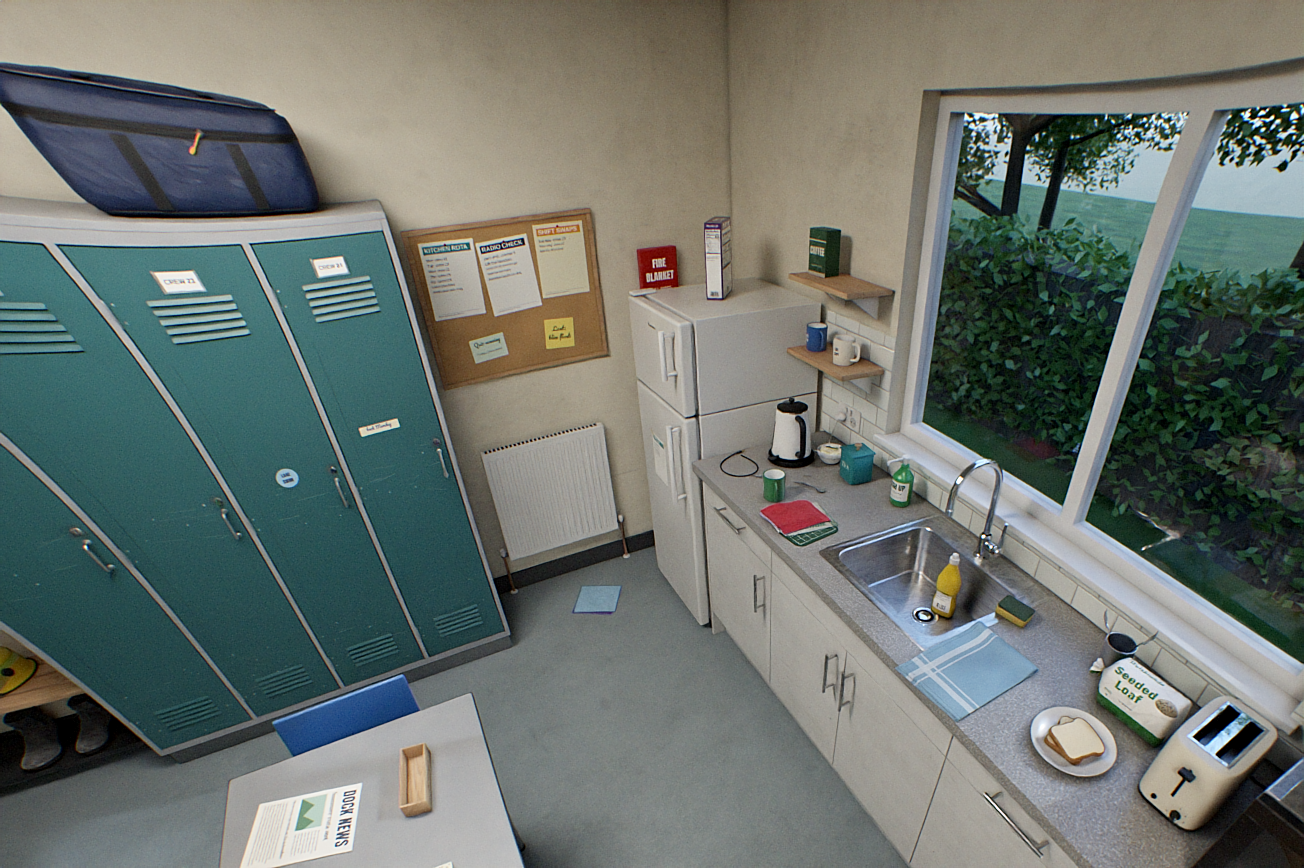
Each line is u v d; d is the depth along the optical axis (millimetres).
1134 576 1684
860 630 1778
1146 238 1324
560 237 2450
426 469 2316
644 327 2444
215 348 1756
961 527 2151
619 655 3012
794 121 2126
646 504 3498
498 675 2914
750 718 2729
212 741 2514
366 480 2219
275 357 1843
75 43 1666
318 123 1904
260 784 1575
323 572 2333
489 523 3100
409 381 2096
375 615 2556
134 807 2339
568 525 3277
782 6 1969
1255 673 1434
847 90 1854
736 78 2327
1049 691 1590
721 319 2210
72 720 2576
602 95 2213
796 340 2407
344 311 1866
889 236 1948
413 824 1503
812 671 2247
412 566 2518
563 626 3166
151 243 1577
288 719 1669
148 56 1712
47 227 1500
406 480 2300
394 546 2427
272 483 2052
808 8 1872
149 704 2265
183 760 2495
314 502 2165
